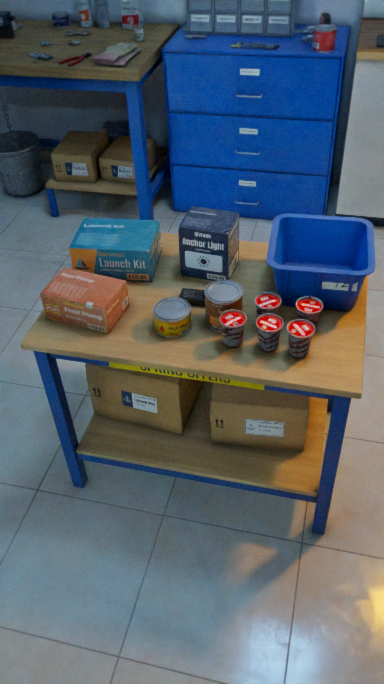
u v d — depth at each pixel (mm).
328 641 1675
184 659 1656
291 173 3412
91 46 2958
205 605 1763
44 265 3079
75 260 1783
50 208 3504
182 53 2837
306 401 1800
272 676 1615
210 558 1870
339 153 3459
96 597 1794
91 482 2095
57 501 2044
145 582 1822
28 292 2916
